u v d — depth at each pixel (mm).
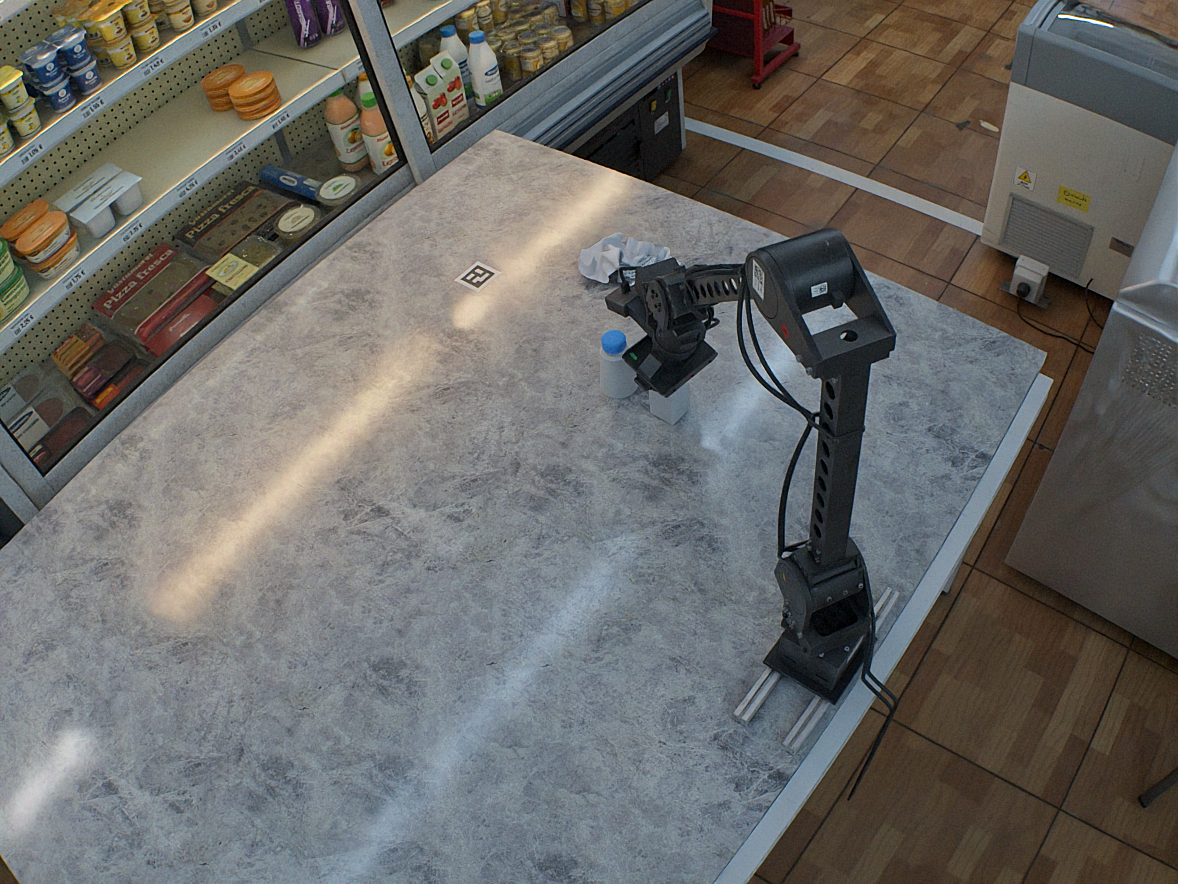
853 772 1857
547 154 1963
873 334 796
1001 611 2039
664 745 1146
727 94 3488
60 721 1233
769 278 815
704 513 1358
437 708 1210
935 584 1243
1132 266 1431
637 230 1768
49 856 1094
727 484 1385
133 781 1167
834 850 1755
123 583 1384
